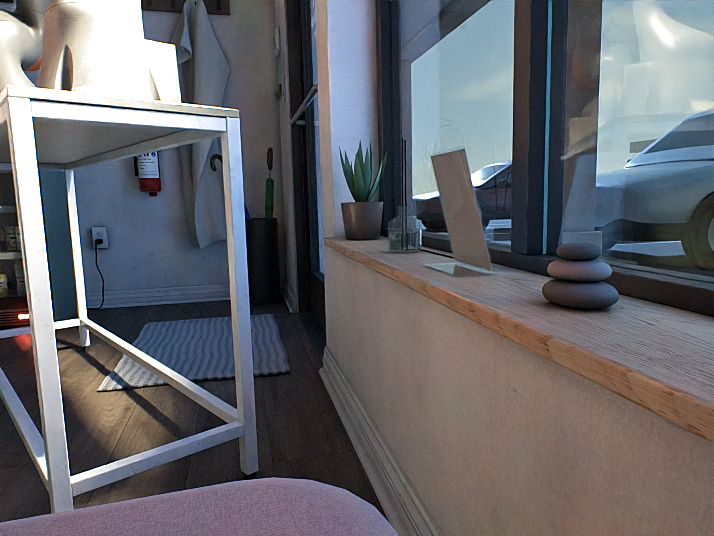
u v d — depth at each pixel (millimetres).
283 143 2844
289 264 2890
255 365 1796
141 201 2878
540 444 480
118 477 878
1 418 1413
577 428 424
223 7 2840
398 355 913
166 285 2966
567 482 442
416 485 853
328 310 1643
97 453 1201
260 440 1247
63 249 2619
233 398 1516
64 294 2597
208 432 1000
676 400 288
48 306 786
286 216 2909
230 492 227
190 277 2993
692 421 278
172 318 2581
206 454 1184
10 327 2472
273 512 212
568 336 398
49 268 2424
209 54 2751
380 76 1418
